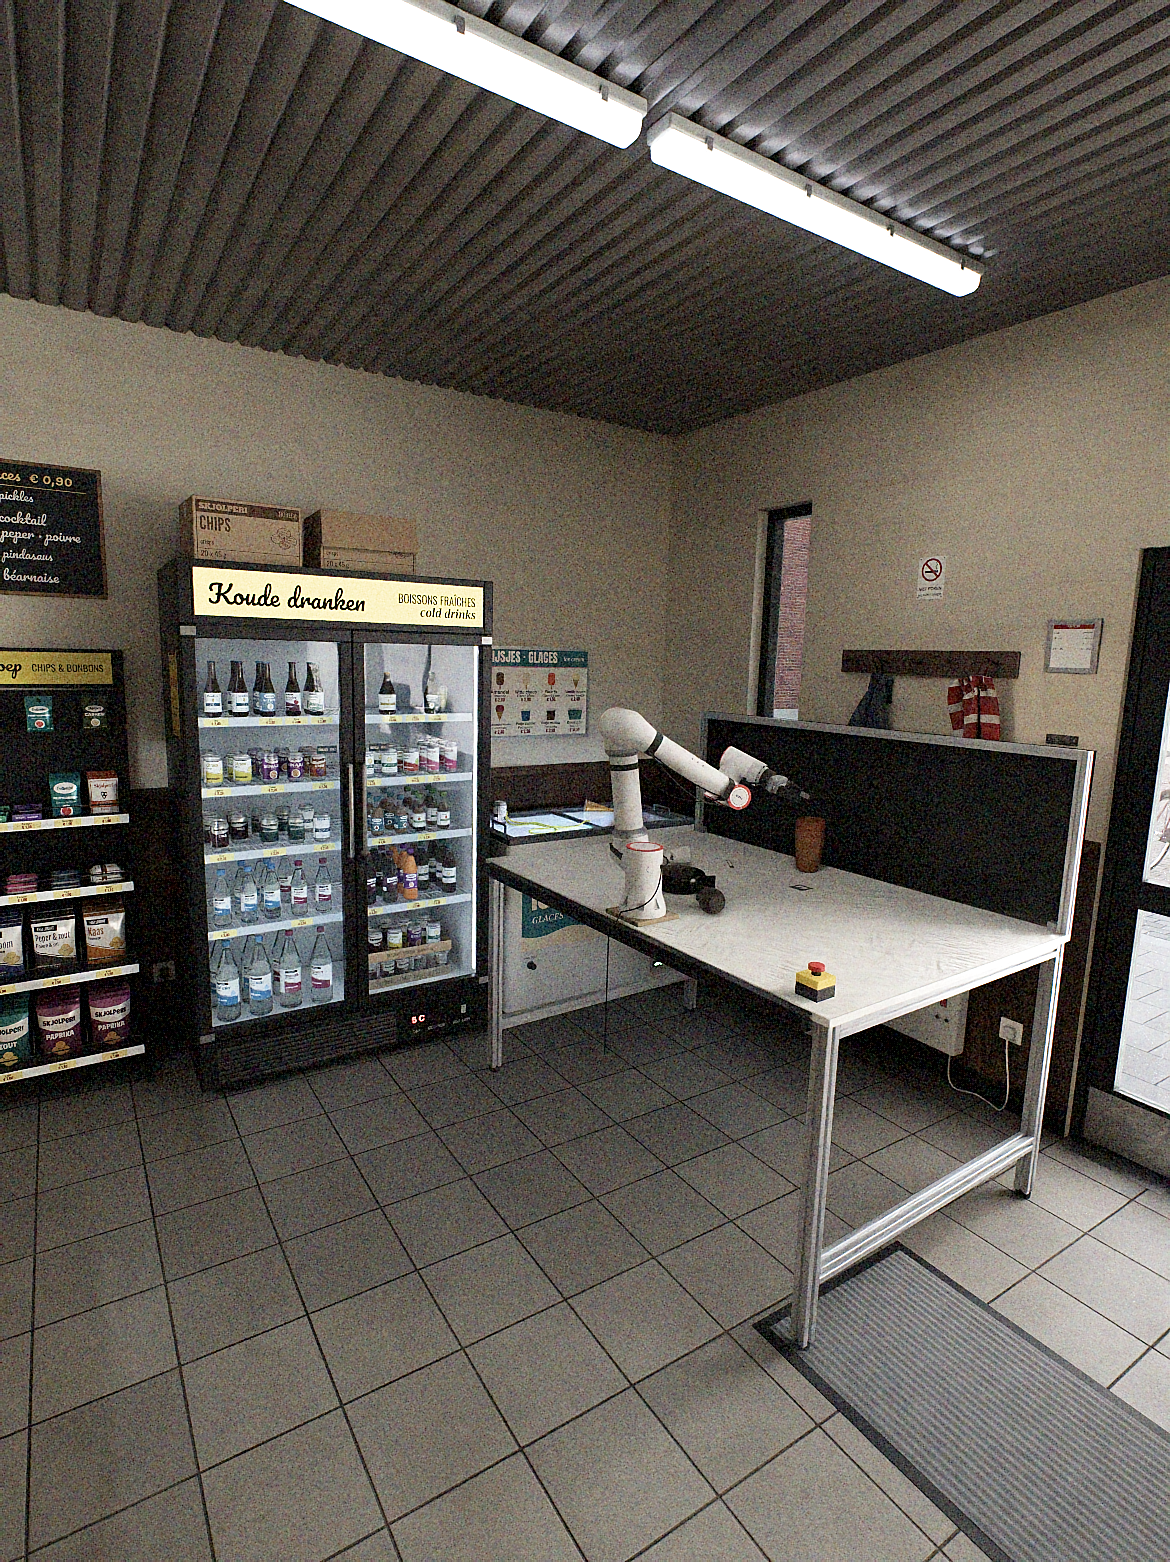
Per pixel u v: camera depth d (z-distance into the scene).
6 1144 2.757
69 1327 2.026
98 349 3.068
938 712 3.279
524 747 4.318
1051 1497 1.666
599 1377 1.926
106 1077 3.201
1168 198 2.121
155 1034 3.524
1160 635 2.630
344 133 1.937
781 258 2.489
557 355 3.373
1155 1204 2.599
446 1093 3.151
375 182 2.162
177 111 1.870
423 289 2.790
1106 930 2.825
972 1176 2.372
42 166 2.100
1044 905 2.566
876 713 3.394
